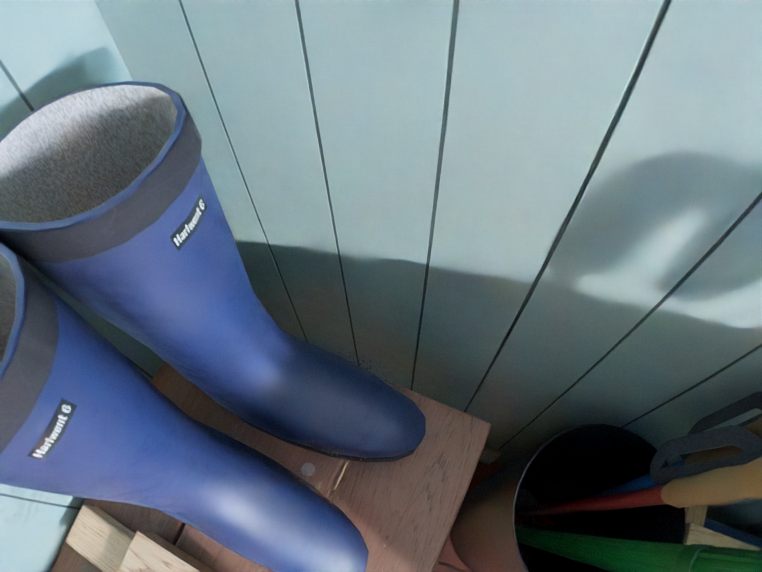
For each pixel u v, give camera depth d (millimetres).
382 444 418
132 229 176
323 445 414
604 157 221
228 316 285
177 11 239
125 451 225
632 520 503
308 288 547
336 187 351
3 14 192
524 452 758
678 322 304
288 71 260
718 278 248
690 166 196
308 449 467
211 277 247
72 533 409
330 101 271
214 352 301
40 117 202
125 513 447
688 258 249
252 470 369
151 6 240
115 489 235
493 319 427
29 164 212
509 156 253
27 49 220
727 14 125
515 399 572
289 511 370
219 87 295
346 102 267
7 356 134
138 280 205
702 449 328
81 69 268
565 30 170
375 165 310
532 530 621
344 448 418
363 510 446
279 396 385
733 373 318
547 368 462
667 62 158
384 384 433
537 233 300
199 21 243
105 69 288
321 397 401
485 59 202
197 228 215
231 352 316
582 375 444
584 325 367
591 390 460
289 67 257
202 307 254
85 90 201
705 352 315
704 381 350
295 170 352
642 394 417
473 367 543
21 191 213
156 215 181
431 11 189
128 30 267
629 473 497
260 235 478
